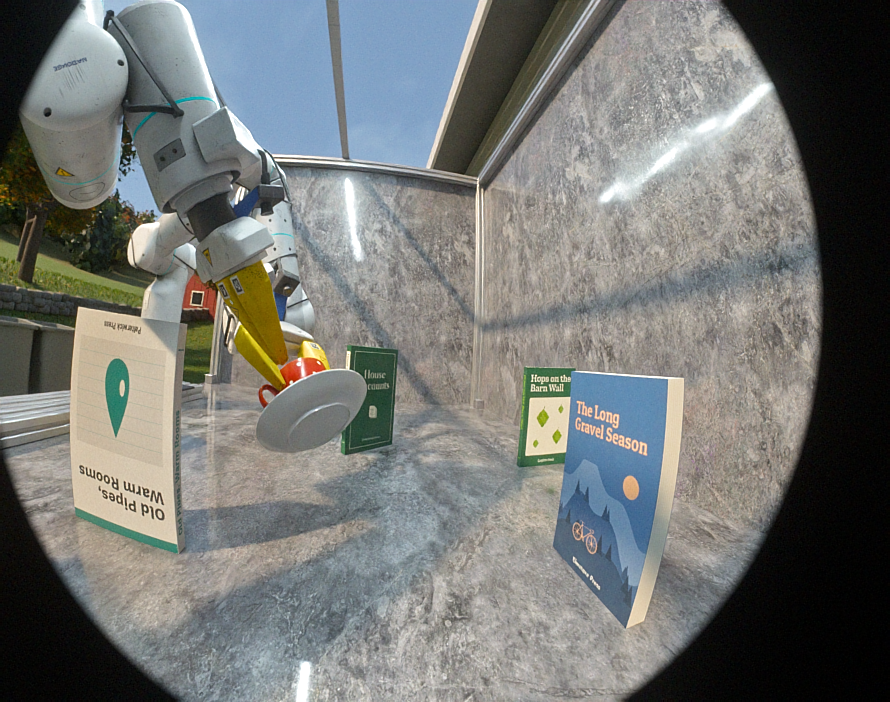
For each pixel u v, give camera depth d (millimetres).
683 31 299
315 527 308
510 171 1116
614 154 538
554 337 770
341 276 1313
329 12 630
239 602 169
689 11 273
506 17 1034
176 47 175
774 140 193
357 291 1313
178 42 176
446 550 285
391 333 1307
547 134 827
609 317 559
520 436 566
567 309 720
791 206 184
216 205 241
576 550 233
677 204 381
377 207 1378
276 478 421
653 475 165
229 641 130
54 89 104
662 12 330
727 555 167
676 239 387
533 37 1104
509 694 109
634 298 488
